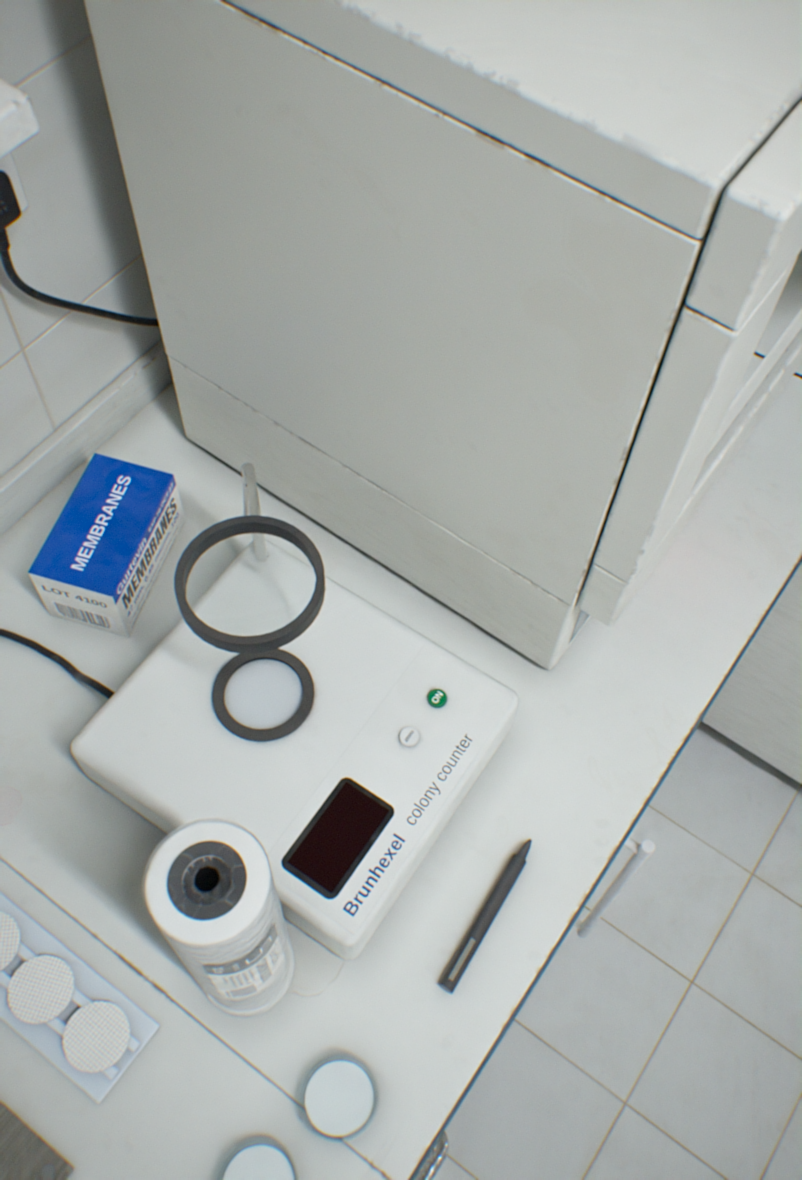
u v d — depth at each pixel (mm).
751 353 642
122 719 843
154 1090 777
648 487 682
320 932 783
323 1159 760
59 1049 784
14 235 837
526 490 765
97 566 904
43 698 923
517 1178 1535
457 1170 1537
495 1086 1593
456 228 620
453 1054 798
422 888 858
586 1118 1578
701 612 996
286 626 708
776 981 1687
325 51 585
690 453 656
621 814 896
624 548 744
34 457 987
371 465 873
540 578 840
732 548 1033
